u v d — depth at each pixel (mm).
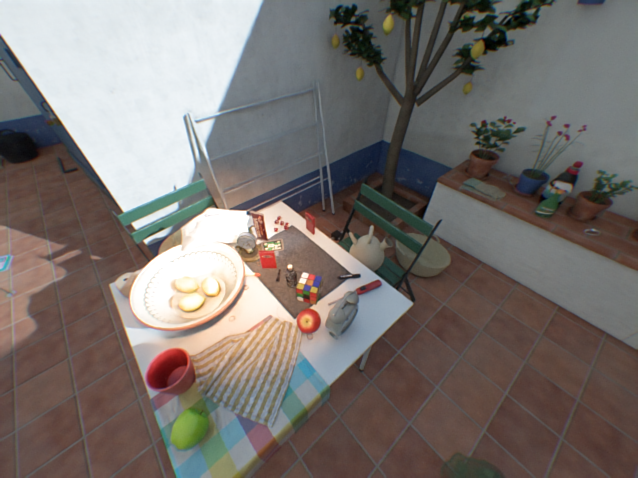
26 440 1239
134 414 1304
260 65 1479
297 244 1107
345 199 2362
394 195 2447
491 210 1738
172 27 1152
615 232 1484
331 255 1066
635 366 1436
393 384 1383
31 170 3011
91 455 1195
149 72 1183
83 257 2051
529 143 1759
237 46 1354
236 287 840
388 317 868
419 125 2278
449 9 1749
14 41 910
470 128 1986
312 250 1081
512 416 1278
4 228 2309
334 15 1473
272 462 1167
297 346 798
